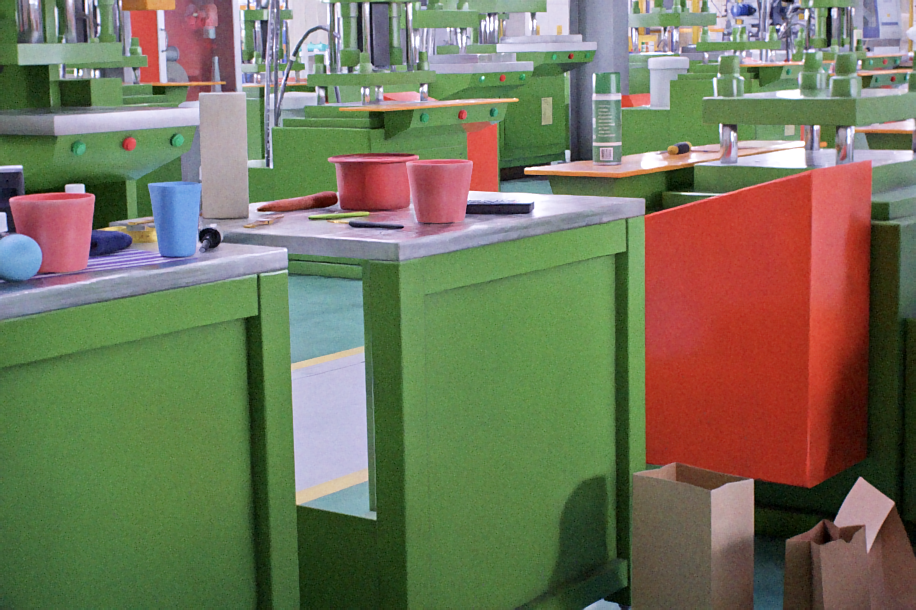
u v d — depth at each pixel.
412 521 2.520
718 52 14.794
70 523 2.143
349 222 2.655
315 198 2.949
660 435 3.486
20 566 2.082
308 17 20.869
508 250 2.683
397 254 2.447
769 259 3.283
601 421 3.004
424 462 2.534
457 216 2.675
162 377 2.255
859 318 3.444
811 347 3.262
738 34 11.655
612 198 3.030
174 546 2.297
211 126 2.791
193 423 2.309
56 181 5.636
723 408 3.389
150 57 9.785
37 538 2.101
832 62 11.506
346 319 6.684
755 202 3.284
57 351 2.075
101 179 5.836
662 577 2.881
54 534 2.123
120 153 5.579
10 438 2.055
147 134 5.636
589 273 2.932
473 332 2.661
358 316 6.751
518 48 12.652
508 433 2.764
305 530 2.672
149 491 2.251
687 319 3.410
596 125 3.810
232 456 2.378
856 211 3.390
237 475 2.389
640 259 3.017
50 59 5.609
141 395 2.226
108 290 2.129
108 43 5.809
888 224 3.444
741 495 2.836
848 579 2.724
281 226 2.680
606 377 3.006
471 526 2.697
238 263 2.318
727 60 3.753
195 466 2.319
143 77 9.842
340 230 2.604
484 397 2.699
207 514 2.345
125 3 5.965
